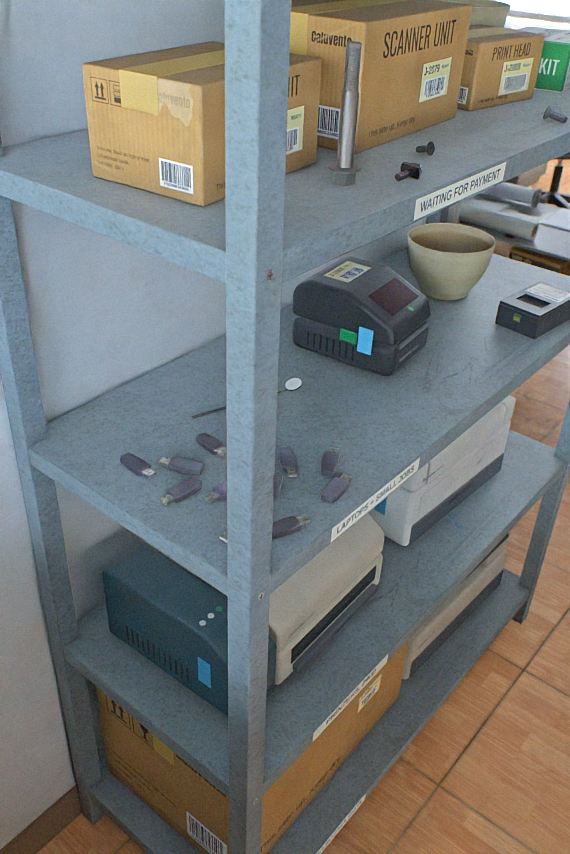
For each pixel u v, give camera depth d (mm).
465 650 1843
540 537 1918
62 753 1496
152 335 1250
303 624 1239
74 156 896
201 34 1097
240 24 570
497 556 1934
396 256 1694
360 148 942
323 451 1097
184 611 1180
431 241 1572
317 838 1466
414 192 830
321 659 1304
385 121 965
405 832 1605
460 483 1594
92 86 779
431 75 1013
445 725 1815
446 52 1024
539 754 1761
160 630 1214
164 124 749
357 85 790
